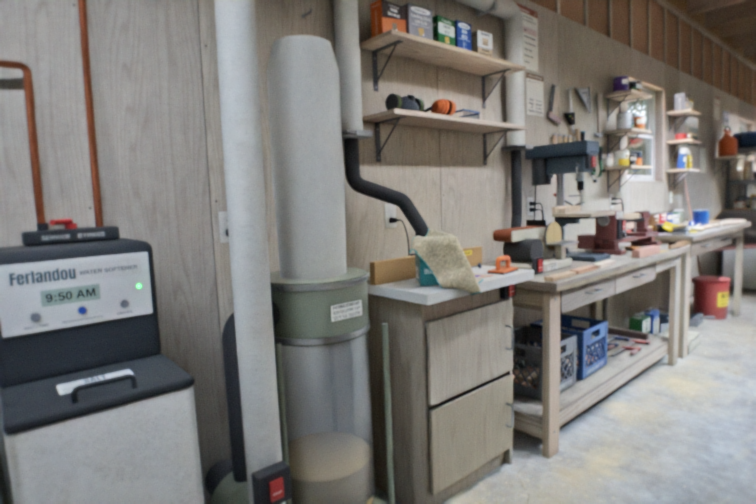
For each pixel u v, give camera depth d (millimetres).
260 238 1282
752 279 5358
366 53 2111
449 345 1786
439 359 1753
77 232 1315
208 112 1667
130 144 1509
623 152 3567
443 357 1767
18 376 1103
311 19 1919
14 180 1315
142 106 1526
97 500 995
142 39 1513
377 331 1908
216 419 1742
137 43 1504
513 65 2467
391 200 1999
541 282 2081
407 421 1818
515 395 2463
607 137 3692
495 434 2013
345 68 1911
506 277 1898
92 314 1197
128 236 1519
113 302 1228
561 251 2412
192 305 1665
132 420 1036
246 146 1243
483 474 2054
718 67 5663
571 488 1937
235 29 1210
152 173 1557
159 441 1076
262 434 1318
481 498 1903
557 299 2131
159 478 1079
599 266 2378
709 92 5397
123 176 1500
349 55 1907
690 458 2102
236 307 1294
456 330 1808
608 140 3704
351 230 2106
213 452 1740
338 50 1918
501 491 1943
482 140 2676
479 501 1882
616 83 3542
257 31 1770
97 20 1426
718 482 1911
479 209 2688
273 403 1336
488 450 1986
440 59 2299
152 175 1557
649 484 1931
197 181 1655
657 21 4329
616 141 3809
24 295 1101
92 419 984
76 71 1399
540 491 1929
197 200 1659
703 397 2718
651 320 3803
